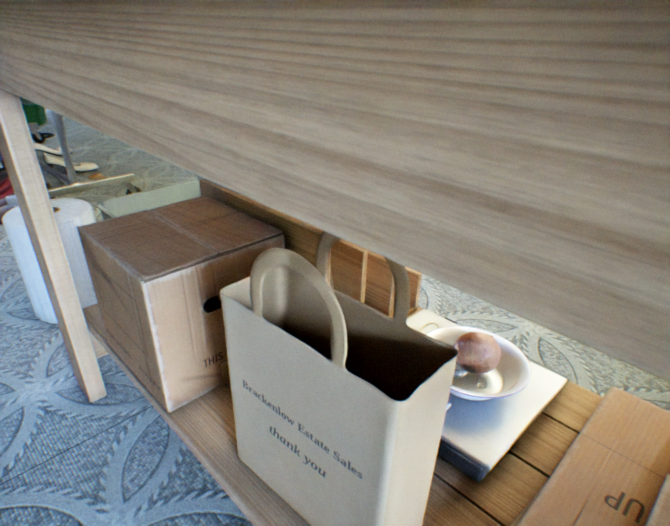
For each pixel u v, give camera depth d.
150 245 0.745
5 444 0.953
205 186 0.983
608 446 0.676
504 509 0.631
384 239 0.212
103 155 2.918
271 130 0.246
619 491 0.611
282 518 0.615
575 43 0.132
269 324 0.499
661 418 0.725
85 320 0.978
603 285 0.148
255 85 0.243
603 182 0.138
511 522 0.615
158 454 0.938
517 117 0.150
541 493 0.608
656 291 0.138
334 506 0.542
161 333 0.701
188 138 0.315
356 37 0.186
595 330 0.155
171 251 0.727
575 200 0.146
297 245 0.810
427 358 0.493
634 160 0.131
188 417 0.767
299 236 0.797
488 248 0.174
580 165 0.141
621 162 0.133
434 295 1.501
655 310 0.139
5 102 0.744
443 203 0.182
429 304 1.453
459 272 0.187
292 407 0.528
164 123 0.333
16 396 1.074
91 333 1.024
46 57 0.475
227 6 0.238
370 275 0.981
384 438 0.426
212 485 0.878
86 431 0.987
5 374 1.138
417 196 0.190
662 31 0.117
